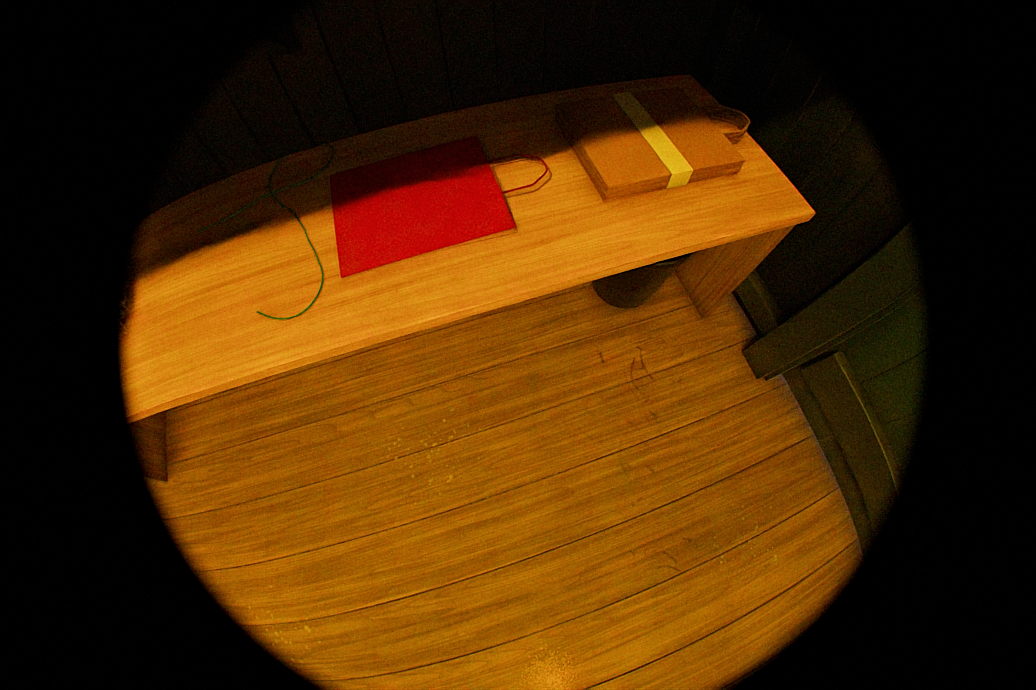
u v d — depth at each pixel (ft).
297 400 2.719
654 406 2.709
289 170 1.878
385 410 2.694
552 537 2.344
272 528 2.328
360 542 2.315
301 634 2.042
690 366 2.840
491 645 2.070
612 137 1.815
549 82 2.216
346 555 2.277
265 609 2.091
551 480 2.495
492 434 2.624
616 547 2.315
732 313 3.037
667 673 1.973
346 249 1.621
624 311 3.042
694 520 2.375
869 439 1.992
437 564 2.270
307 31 1.486
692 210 1.740
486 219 1.687
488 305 1.539
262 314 1.493
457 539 2.337
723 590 2.180
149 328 1.476
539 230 1.682
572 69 2.175
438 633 2.094
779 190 1.819
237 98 1.620
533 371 2.823
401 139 1.960
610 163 1.731
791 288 2.445
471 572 2.253
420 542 2.325
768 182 1.841
